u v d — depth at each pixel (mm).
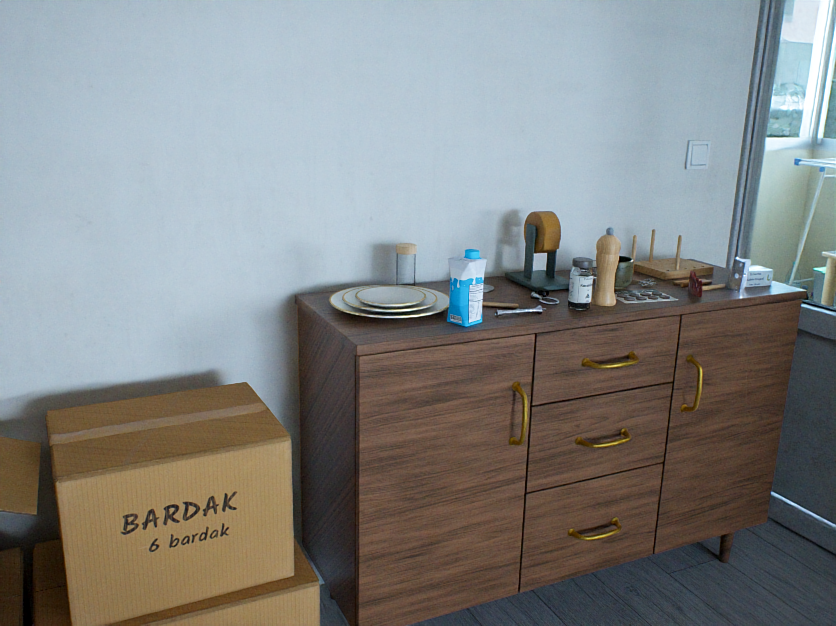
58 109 1560
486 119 1966
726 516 2101
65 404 1711
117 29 1568
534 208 2094
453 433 1651
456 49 1885
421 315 1645
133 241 1684
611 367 1733
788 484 2429
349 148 1835
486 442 1695
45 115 1553
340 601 1773
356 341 1521
